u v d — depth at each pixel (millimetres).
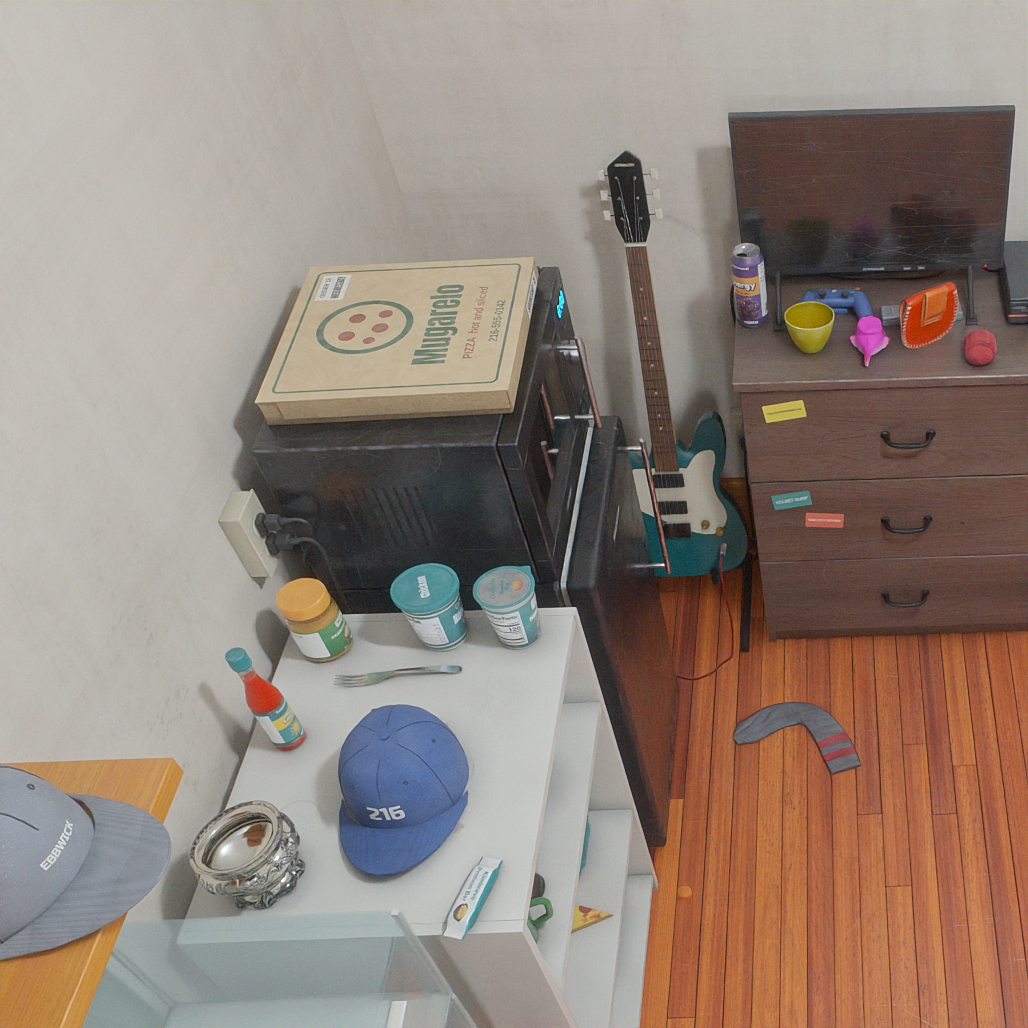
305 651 1805
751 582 3124
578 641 1933
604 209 2535
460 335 1795
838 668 2953
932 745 2800
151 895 1529
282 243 1951
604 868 2231
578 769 1966
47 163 1377
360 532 1826
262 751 1721
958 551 2733
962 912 2522
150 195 1581
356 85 2276
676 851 2625
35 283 1349
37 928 1009
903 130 2246
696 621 3058
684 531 2871
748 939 2487
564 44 2275
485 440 1709
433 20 2234
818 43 2290
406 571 1792
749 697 2898
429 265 1918
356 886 1578
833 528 2664
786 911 2528
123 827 1067
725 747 2803
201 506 1679
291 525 1811
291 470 1729
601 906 2181
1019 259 2496
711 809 2693
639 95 2354
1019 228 2602
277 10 1962
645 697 2381
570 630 1863
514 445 1708
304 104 2050
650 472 2283
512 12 2228
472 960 1591
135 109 1554
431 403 1719
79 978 997
